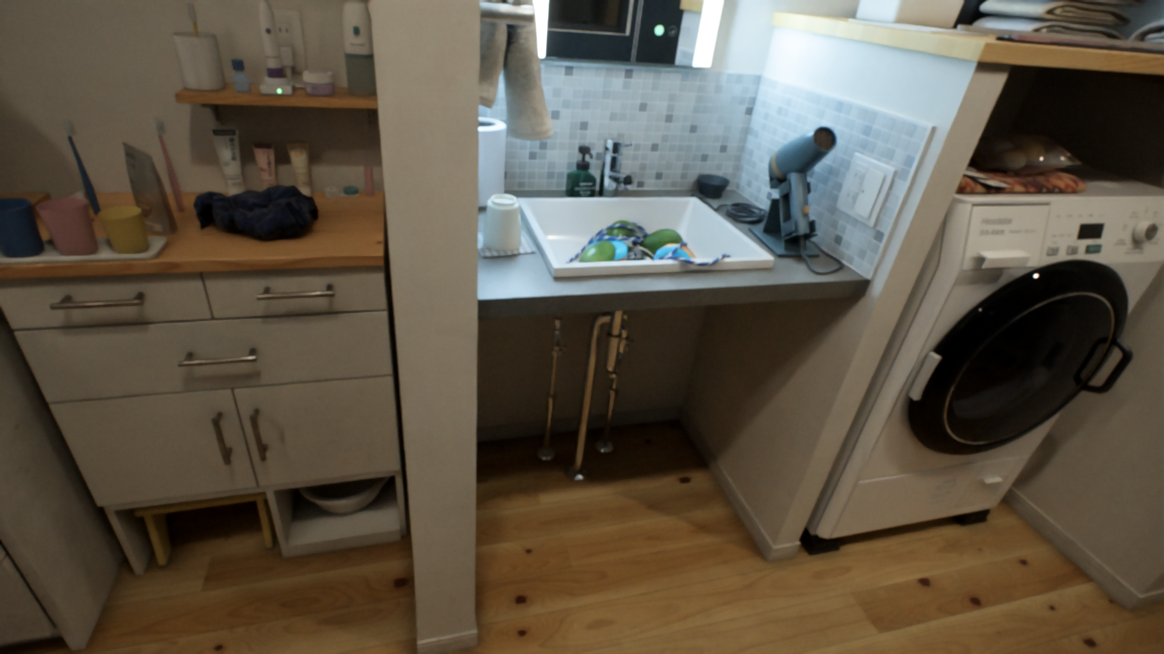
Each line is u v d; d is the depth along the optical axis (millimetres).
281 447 1281
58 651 1231
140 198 1064
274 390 1202
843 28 1187
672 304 1075
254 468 1293
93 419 1134
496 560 1509
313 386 1220
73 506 1229
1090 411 1600
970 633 1443
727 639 1377
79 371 1077
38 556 1108
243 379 1171
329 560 1468
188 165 1254
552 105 1375
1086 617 1509
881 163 1114
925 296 1193
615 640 1352
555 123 1399
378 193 1370
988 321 1188
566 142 1430
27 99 1124
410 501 1031
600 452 1883
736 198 1550
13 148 1159
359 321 1168
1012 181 1175
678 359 1918
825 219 1277
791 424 1448
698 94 1451
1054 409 1418
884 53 1106
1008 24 1247
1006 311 1182
